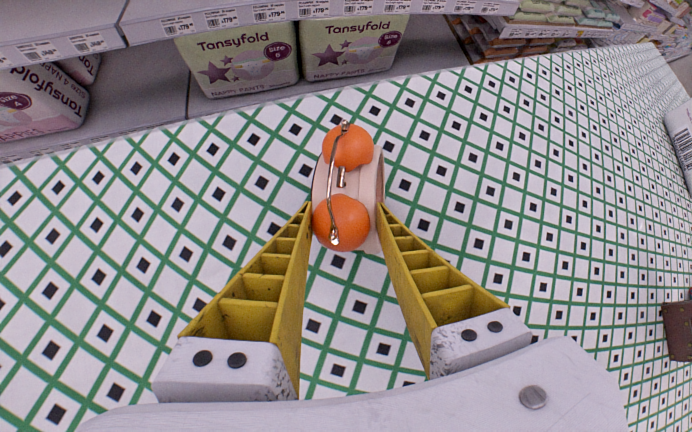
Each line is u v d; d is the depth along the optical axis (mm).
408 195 244
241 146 188
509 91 392
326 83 651
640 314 266
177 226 122
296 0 375
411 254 96
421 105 309
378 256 199
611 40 1522
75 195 72
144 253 94
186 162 151
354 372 130
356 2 450
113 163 105
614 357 213
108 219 85
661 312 281
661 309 282
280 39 447
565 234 296
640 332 247
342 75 657
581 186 354
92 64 264
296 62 547
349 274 179
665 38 2304
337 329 147
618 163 425
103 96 284
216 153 171
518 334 53
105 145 105
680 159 546
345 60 609
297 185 199
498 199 286
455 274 84
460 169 286
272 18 370
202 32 295
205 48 346
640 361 218
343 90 272
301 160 212
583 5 922
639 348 231
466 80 365
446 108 323
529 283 241
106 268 69
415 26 926
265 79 509
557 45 1170
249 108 209
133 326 62
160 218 115
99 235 75
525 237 272
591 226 321
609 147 437
